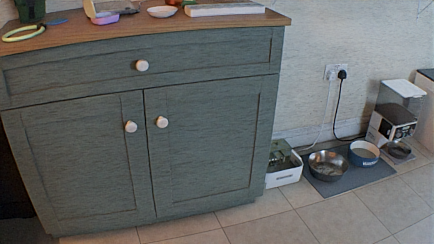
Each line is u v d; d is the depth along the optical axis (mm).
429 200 1487
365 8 1576
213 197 1328
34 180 1030
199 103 1092
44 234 1283
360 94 1881
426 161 1778
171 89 1027
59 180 1071
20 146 952
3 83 835
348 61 1723
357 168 1730
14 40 810
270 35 1034
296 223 1407
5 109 875
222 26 957
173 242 1310
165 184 1215
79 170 1077
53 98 915
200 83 1047
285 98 1715
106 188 1151
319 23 1543
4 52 782
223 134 1188
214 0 1217
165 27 906
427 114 1854
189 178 1245
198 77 1034
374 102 1960
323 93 1781
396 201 1500
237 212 1466
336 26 1582
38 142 975
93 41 871
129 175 1153
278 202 1521
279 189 1598
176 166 1197
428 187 1576
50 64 867
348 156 1789
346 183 1626
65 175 1069
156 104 1037
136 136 1073
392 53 1801
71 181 1089
